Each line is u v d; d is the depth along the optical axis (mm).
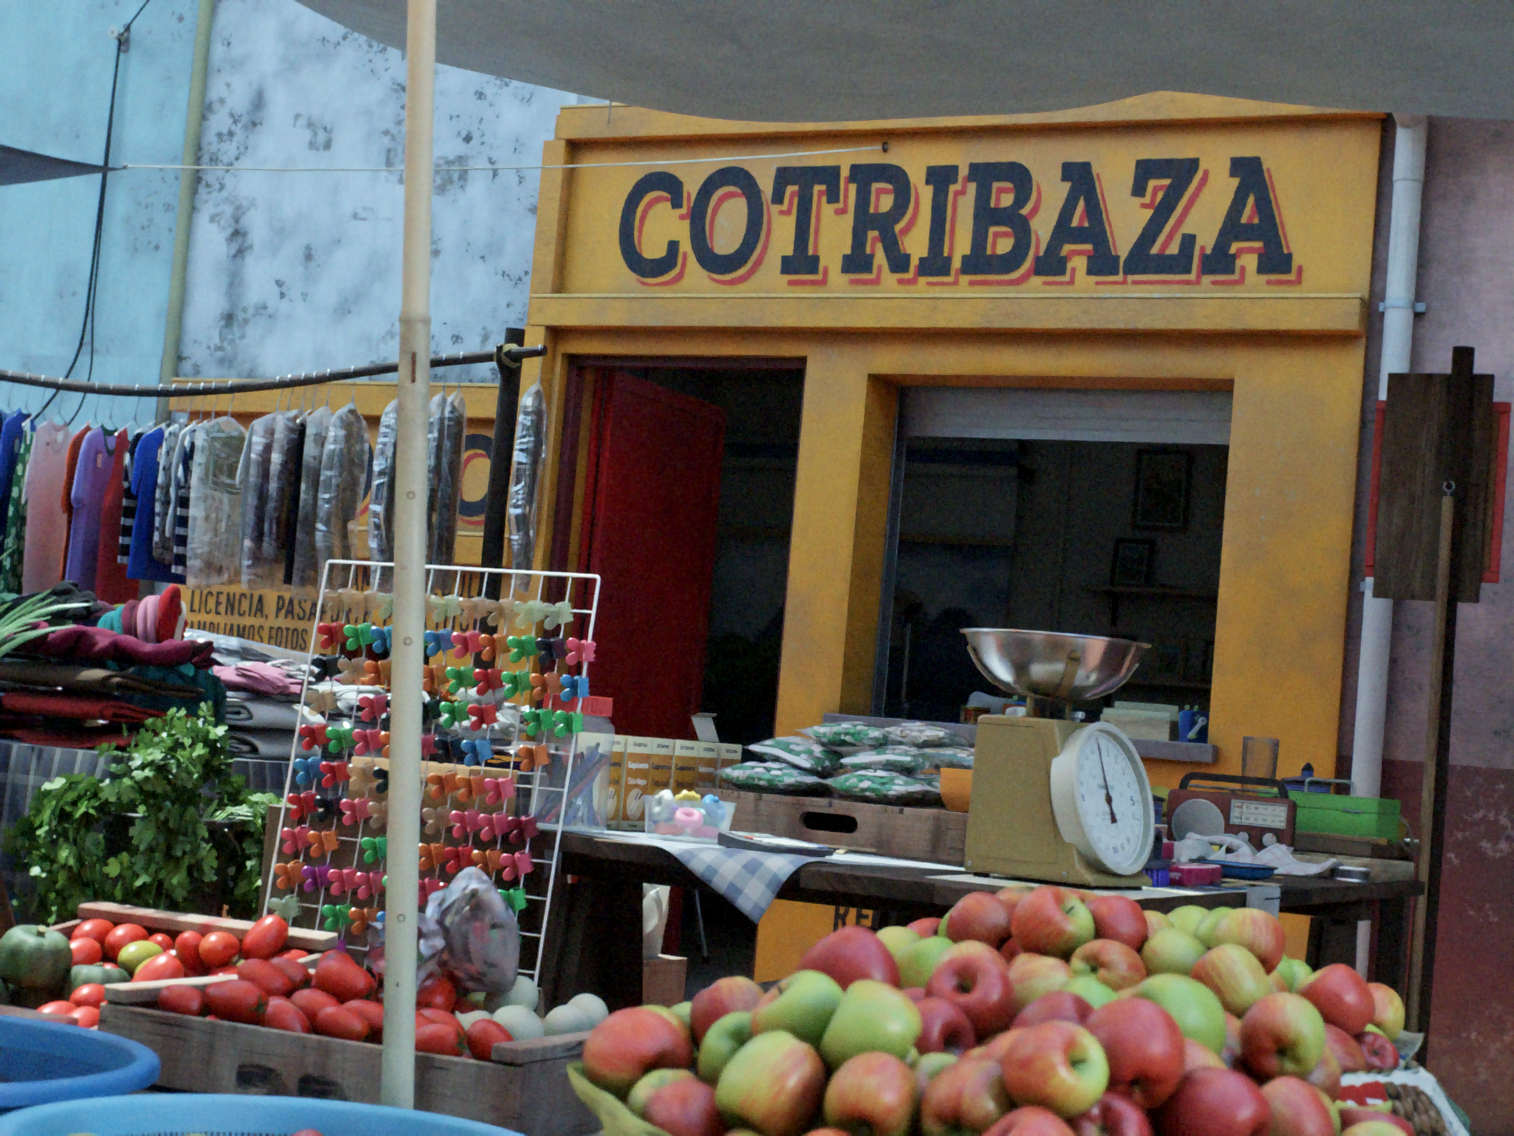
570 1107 3110
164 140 8739
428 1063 3045
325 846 3905
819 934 7355
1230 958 2608
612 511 8230
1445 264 6775
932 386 7650
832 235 7556
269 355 8548
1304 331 6831
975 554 11104
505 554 7866
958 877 3450
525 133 8183
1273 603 6859
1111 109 7138
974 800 3528
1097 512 10935
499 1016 3196
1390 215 6852
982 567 11084
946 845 3980
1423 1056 5210
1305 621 6816
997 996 2056
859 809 4053
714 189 7744
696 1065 2275
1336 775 6768
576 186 7970
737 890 3548
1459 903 6597
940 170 7416
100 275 8806
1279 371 6914
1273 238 6953
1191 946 2681
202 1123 2687
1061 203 7242
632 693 8422
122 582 7211
